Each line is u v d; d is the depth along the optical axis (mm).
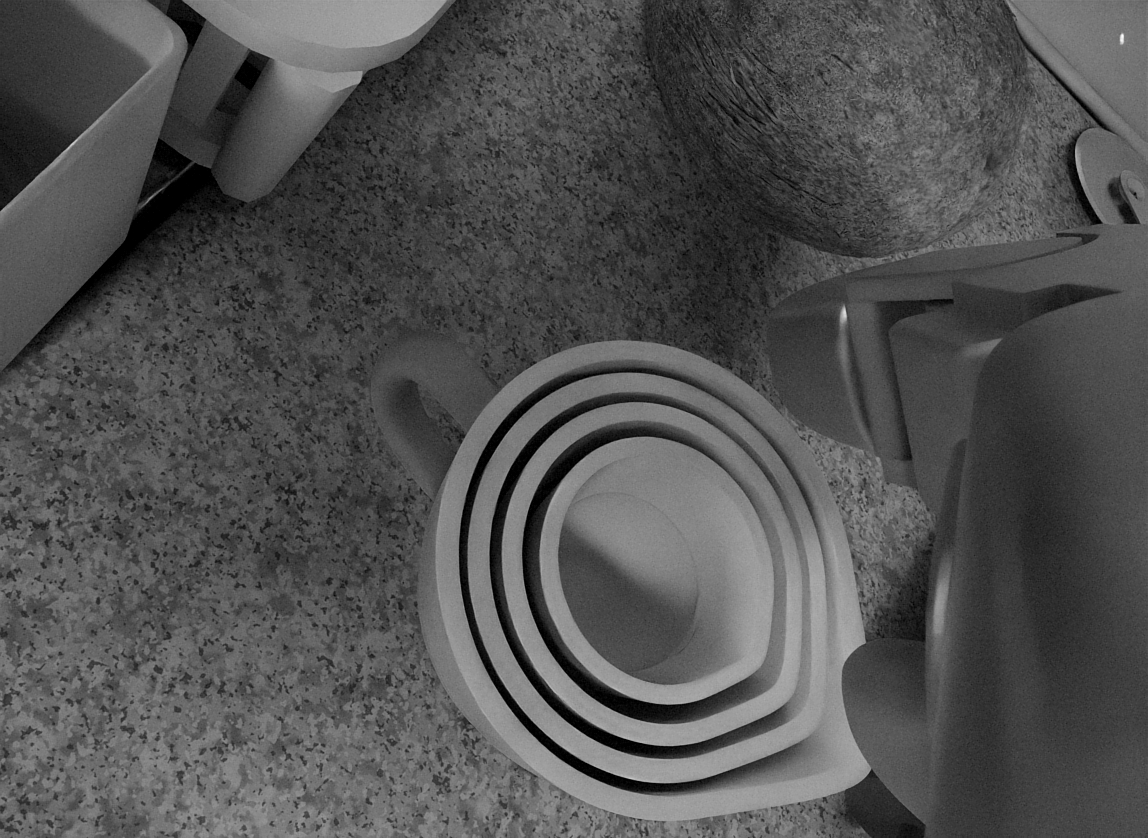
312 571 257
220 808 232
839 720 233
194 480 251
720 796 211
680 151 357
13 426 236
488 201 314
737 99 294
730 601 238
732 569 240
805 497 248
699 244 349
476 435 210
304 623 253
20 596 227
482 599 202
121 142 194
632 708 229
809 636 235
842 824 307
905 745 140
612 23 360
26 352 244
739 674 223
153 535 243
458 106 320
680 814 206
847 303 123
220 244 271
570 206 328
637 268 333
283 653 248
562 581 260
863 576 339
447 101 318
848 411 127
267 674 245
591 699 206
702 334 338
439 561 199
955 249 122
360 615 260
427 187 306
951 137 284
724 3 293
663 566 258
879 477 355
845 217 302
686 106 314
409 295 292
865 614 335
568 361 225
